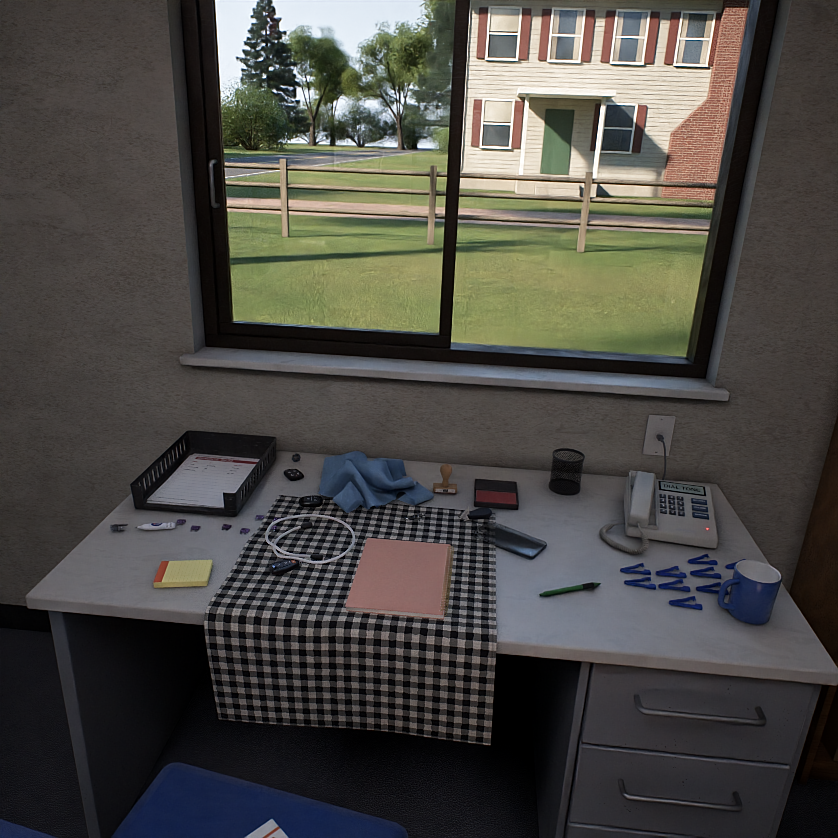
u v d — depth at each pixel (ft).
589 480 6.337
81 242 6.230
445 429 6.523
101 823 5.365
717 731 4.432
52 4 5.568
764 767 4.496
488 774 6.306
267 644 4.371
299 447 6.736
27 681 7.151
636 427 6.336
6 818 5.734
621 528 5.560
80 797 5.938
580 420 6.364
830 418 6.134
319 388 6.501
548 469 6.565
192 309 6.384
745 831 4.700
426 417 6.500
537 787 6.088
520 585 4.793
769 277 5.769
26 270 6.373
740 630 4.429
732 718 4.235
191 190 6.182
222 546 5.107
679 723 4.439
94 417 6.837
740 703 4.340
